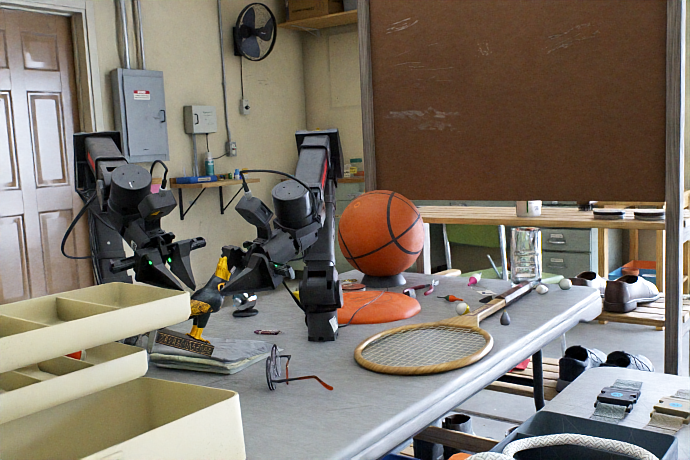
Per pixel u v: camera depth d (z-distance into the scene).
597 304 1.731
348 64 6.044
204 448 0.755
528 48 1.876
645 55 1.709
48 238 4.553
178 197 5.247
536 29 1.857
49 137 4.535
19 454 0.801
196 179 5.104
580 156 1.831
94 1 4.631
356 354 1.270
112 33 4.748
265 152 5.982
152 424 0.919
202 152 5.420
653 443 0.825
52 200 4.564
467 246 5.595
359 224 1.860
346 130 6.142
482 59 1.955
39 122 4.477
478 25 1.950
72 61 4.644
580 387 1.092
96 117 4.653
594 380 1.119
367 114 2.180
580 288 1.786
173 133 5.190
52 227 4.572
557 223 1.882
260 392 1.139
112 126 4.772
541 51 1.856
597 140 1.800
